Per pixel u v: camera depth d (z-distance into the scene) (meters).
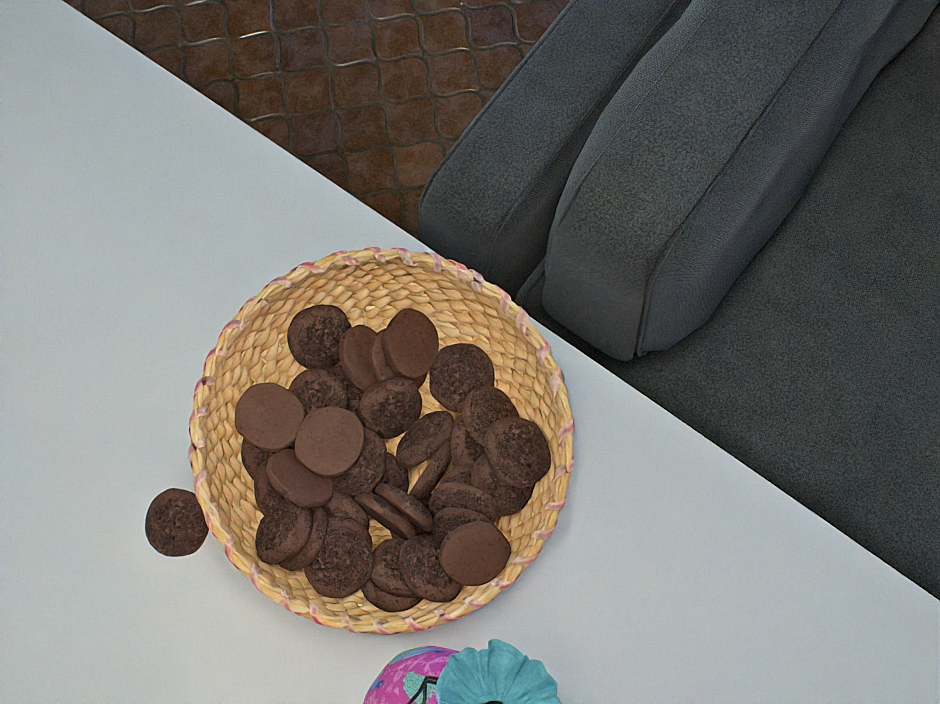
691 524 1.533
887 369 1.898
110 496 1.539
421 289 1.505
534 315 1.948
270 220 1.644
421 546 1.444
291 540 1.419
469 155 1.804
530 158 1.803
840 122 1.910
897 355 1.904
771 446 1.876
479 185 1.791
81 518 1.531
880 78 2.051
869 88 2.045
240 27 2.554
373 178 2.458
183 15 2.562
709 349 1.914
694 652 1.489
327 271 1.446
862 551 1.524
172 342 1.596
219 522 1.400
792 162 1.760
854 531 1.850
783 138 1.704
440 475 1.469
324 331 1.500
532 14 2.565
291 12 2.564
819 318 1.920
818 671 1.482
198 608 1.501
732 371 1.904
